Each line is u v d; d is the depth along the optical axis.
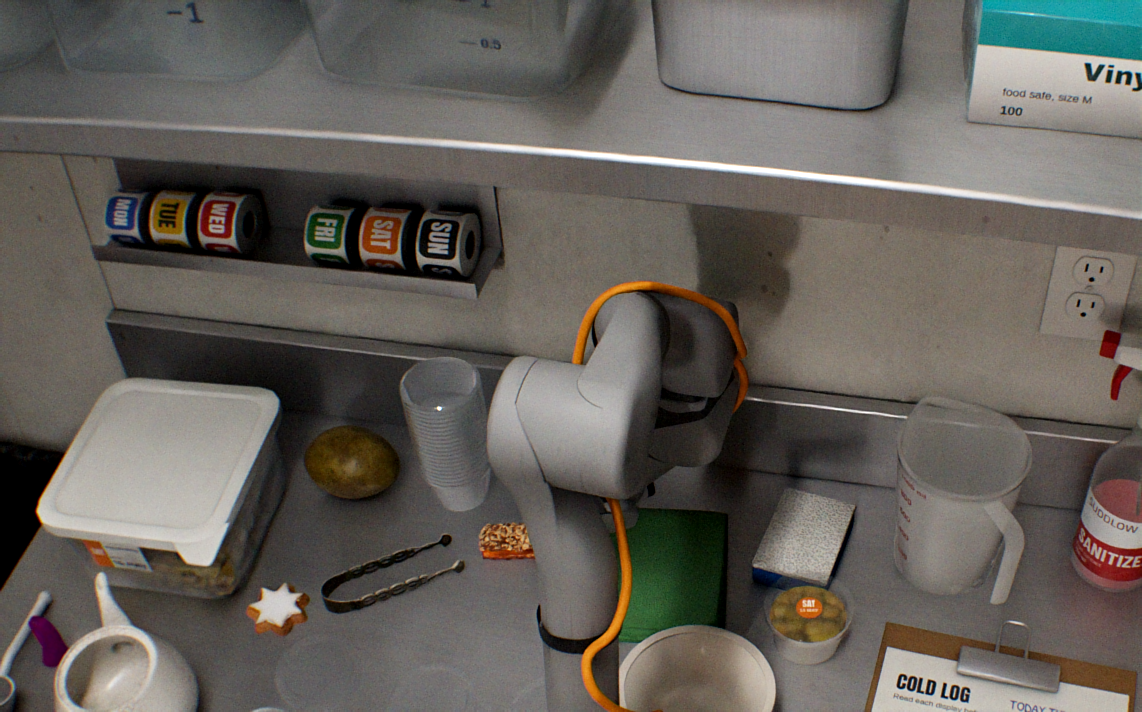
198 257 1.109
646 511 1.202
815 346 1.178
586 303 1.184
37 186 1.181
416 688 1.071
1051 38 0.696
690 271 1.139
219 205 1.100
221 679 1.066
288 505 1.219
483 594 1.149
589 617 0.707
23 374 1.390
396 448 1.280
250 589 1.141
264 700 1.053
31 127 0.746
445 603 1.140
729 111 0.742
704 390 0.855
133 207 1.111
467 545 1.190
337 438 1.189
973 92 0.726
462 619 1.127
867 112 0.745
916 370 1.180
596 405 0.629
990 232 0.702
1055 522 1.229
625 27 0.819
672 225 1.107
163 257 1.116
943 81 0.776
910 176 0.697
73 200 1.185
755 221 1.091
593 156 0.707
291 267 1.101
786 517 1.188
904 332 1.151
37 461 1.442
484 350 1.245
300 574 1.157
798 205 0.709
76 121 0.739
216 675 1.068
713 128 0.728
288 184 1.128
